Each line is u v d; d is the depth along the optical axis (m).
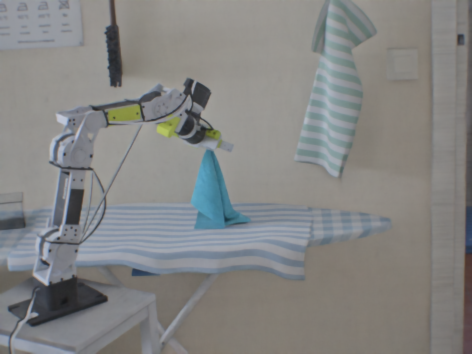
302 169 3.169
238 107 3.120
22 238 2.962
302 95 3.101
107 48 3.081
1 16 3.061
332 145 3.066
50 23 3.062
